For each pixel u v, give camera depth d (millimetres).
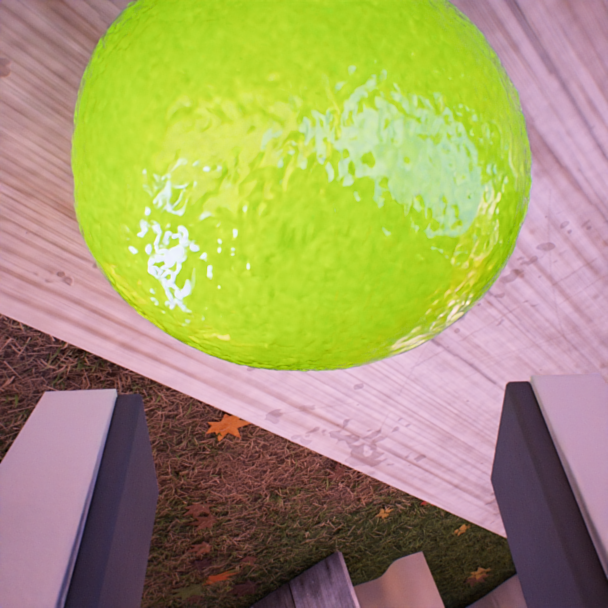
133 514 60
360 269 86
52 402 63
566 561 52
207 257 86
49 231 138
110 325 159
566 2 135
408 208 85
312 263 85
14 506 54
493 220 93
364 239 85
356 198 83
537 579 58
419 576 2166
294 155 81
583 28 140
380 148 83
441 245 89
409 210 85
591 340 218
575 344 218
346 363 101
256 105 81
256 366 102
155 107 84
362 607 2212
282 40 83
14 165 126
